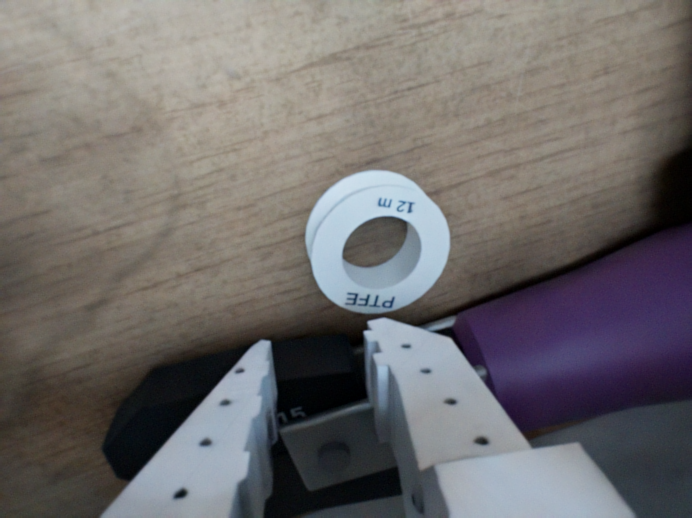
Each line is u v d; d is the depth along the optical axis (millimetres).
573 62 166
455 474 53
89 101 142
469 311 187
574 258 204
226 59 144
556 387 164
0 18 129
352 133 162
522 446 69
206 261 172
